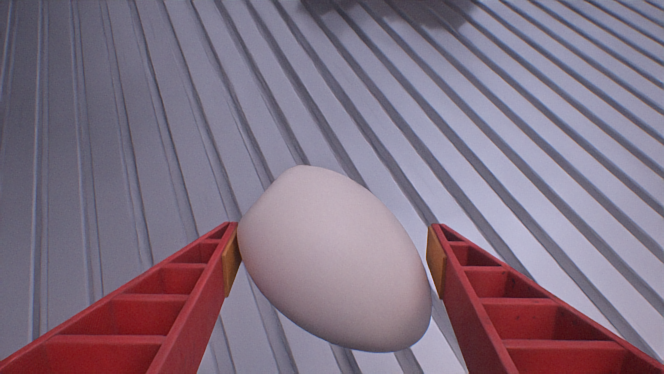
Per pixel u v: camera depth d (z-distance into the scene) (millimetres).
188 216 372
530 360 92
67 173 387
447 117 439
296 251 124
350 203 130
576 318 102
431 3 596
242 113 444
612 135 429
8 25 557
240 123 451
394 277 128
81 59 528
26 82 476
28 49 519
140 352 93
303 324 133
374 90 478
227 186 394
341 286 124
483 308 104
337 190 132
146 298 107
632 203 366
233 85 473
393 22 563
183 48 521
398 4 594
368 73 488
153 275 119
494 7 589
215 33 544
